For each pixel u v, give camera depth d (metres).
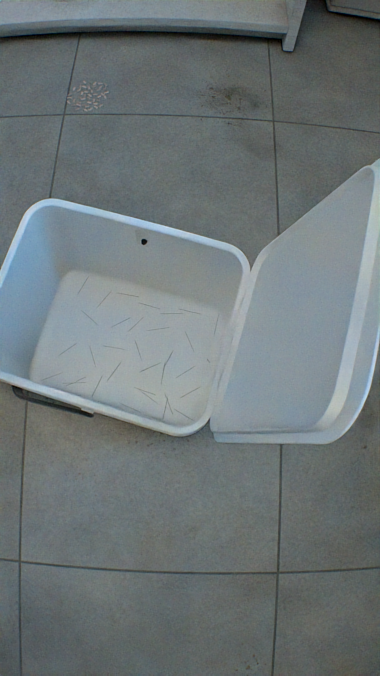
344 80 0.854
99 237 0.625
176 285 0.700
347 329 0.307
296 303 0.419
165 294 0.737
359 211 0.359
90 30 0.854
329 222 0.407
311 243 0.430
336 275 0.364
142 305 0.739
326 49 0.872
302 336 0.387
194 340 0.729
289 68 0.855
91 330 0.728
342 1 0.850
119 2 0.802
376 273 0.309
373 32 0.892
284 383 0.389
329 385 0.321
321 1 0.908
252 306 0.528
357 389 0.288
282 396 0.384
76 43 0.857
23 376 0.675
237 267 0.582
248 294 0.542
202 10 0.801
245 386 0.468
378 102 0.846
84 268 0.735
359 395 0.284
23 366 0.679
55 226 0.619
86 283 0.744
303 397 0.351
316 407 0.328
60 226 0.621
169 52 0.855
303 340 0.382
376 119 0.836
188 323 0.735
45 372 0.712
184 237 0.565
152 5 0.801
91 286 0.743
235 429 0.454
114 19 0.795
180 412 0.705
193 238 0.564
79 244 0.660
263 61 0.857
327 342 0.344
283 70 0.853
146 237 0.600
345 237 0.369
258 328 0.488
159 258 0.635
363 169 0.357
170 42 0.861
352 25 0.894
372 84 0.856
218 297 0.696
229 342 0.538
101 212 0.568
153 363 0.720
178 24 0.808
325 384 0.327
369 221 0.325
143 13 0.795
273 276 0.496
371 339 0.291
